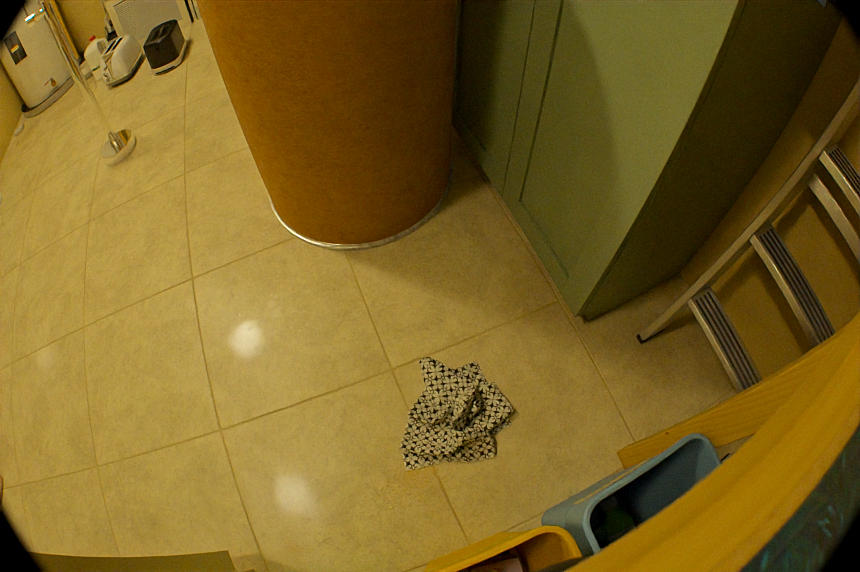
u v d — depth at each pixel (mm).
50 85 1697
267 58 676
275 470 915
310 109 782
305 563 808
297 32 629
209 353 1053
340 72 719
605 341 1071
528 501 885
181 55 1747
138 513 823
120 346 1052
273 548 820
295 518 861
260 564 797
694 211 775
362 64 719
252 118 843
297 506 876
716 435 559
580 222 863
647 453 787
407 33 712
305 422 975
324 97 761
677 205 706
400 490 902
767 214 626
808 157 507
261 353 1057
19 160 1534
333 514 870
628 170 647
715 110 483
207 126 1488
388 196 1060
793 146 640
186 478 887
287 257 1194
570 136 780
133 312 1106
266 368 1038
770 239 658
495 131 1080
